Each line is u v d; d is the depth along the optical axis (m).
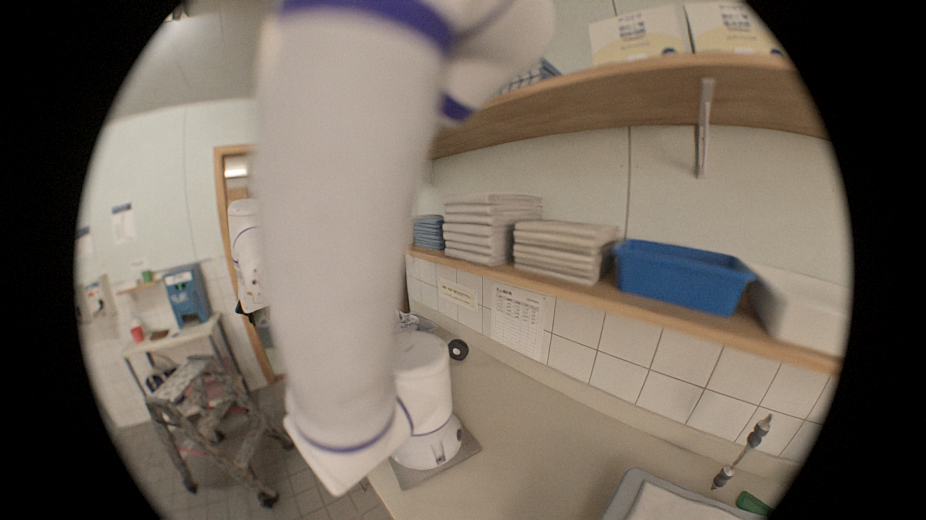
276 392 1.650
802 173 0.177
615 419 0.560
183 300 1.057
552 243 0.421
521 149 0.651
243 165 2.929
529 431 0.568
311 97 0.090
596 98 0.320
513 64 0.196
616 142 0.457
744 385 0.312
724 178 0.308
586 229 0.368
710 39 0.156
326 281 0.142
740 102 0.184
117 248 0.731
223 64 0.725
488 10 0.125
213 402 1.151
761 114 0.181
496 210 0.502
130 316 0.844
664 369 0.464
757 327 0.194
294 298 0.143
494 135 0.598
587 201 0.548
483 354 0.929
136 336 0.768
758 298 0.226
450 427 0.497
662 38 0.206
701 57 0.148
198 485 0.680
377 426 0.262
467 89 0.217
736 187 0.293
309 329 0.157
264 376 1.685
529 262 0.467
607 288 0.372
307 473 1.034
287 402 0.245
